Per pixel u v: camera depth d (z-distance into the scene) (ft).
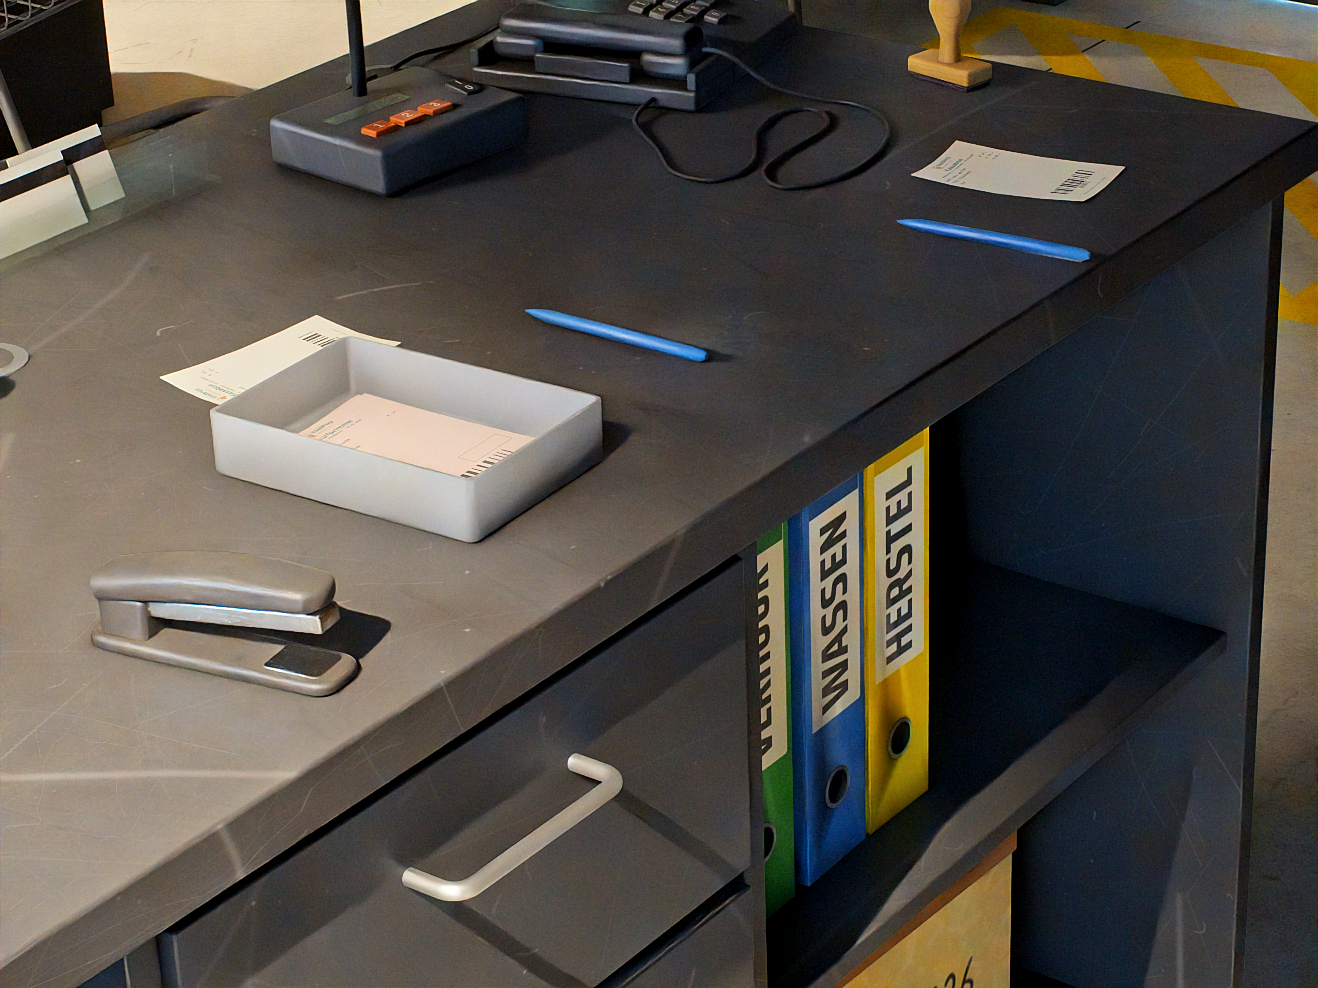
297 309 6.918
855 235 7.197
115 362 6.692
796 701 7.149
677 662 6.086
